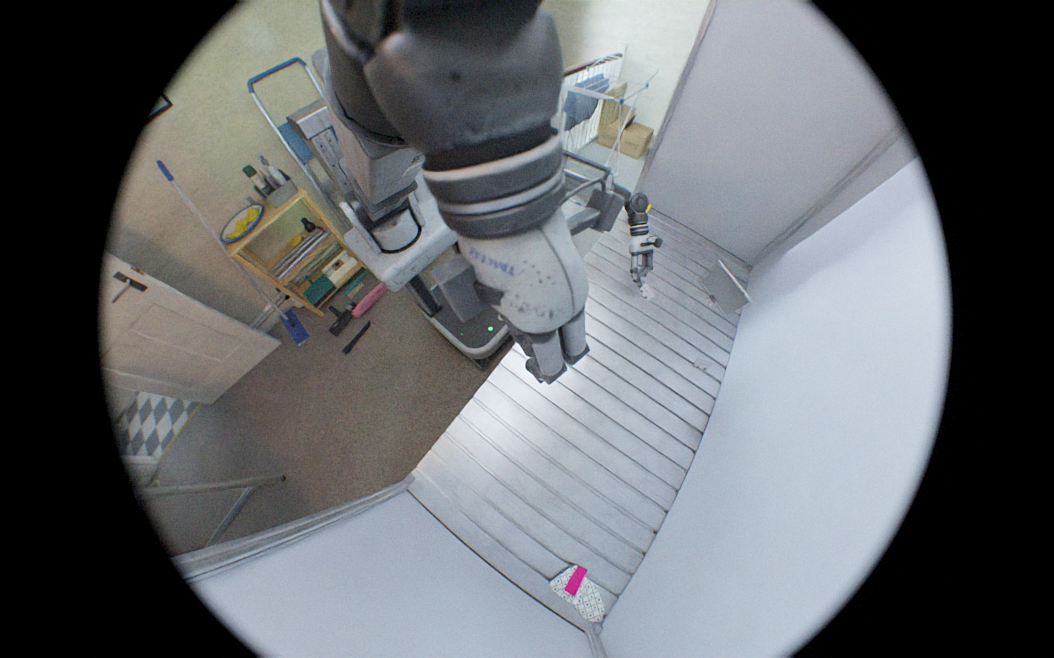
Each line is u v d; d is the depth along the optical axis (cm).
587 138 259.6
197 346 104.0
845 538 16.8
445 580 33.9
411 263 65.4
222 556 12.9
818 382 33.5
